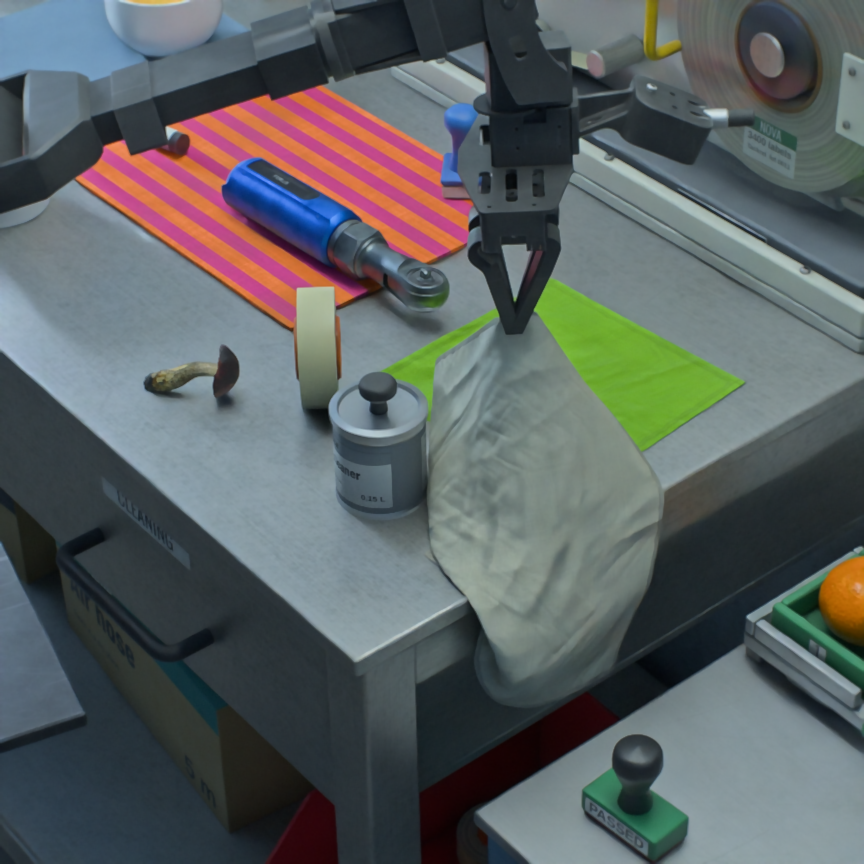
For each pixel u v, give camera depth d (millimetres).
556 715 1993
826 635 1403
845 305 1490
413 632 1290
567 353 1505
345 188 1674
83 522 1611
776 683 1448
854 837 1340
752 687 1445
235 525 1367
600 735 1412
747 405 1457
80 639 2217
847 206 1584
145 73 1214
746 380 1479
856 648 1421
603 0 1678
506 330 1309
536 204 1198
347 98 1794
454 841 1996
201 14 1815
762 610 1439
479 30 1194
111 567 1603
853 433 1607
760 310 1544
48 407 1518
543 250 1203
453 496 1347
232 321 1543
